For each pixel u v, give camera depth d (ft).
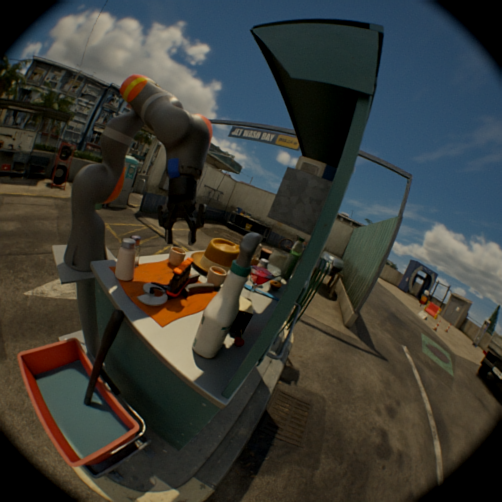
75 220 1.597
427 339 9.899
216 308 0.919
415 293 51.210
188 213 1.381
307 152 2.495
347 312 9.464
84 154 15.476
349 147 0.471
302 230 0.885
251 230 27.205
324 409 3.140
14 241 2.799
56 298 2.888
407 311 18.981
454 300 26.618
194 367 0.854
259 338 0.626
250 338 1.317
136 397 1.260
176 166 1.230
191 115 1.117
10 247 2.459
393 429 1.994
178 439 1.056
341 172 0.491
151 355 0.949
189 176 1.331
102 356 0.832
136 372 1.111
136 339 1.013
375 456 1.260
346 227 21.615
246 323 1.295
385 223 9.472
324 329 7.758
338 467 1.259
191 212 1.416
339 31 0.349
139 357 1.034
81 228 1.661
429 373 4.734
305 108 1.422
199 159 1.310
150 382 1.025
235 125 11.536
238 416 2.299
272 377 3.584
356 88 0.398
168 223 1.403
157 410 1.086
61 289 3.257
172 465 0.949
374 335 8.527
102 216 9.933
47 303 2.524
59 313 2.613
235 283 0.941
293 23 0.457
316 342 6.464
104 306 1.235
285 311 0.583
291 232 24.760
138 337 0.995
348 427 2.457
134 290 1.253
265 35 0.509
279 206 0.929
